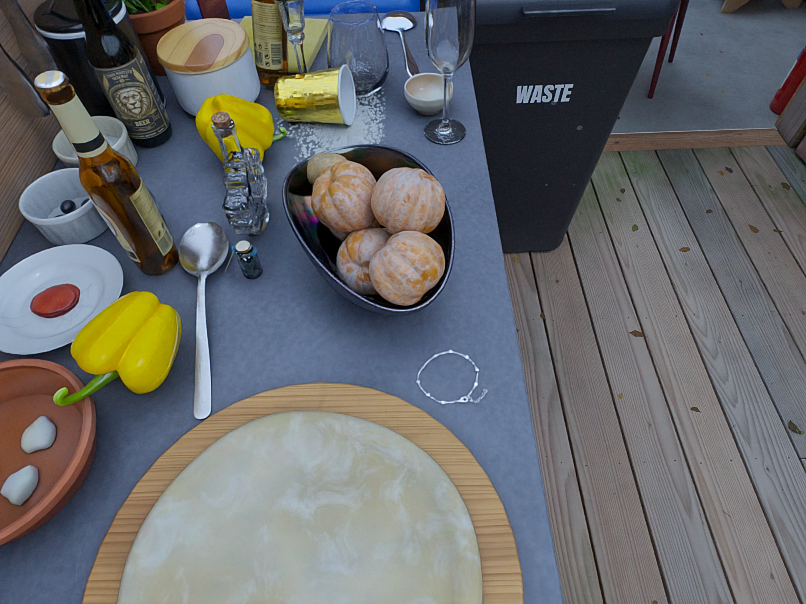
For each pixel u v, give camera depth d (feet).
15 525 1.315
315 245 1.853
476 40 3.613
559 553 4.075
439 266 1.474
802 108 6.540
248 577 1.296
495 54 3.767
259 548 1.334
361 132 2.423
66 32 2.104
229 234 2.072
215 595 1.275
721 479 4.367
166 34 2.389
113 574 1.317
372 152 1.915
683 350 5.088
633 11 3.457
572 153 4.572
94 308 1.846
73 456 1.420
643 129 7.077
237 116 2.088
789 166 6.577
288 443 1.491
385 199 1.492
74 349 1.485
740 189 6.362
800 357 5.009
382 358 1.726
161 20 2.498
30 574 1.377
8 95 1.998
